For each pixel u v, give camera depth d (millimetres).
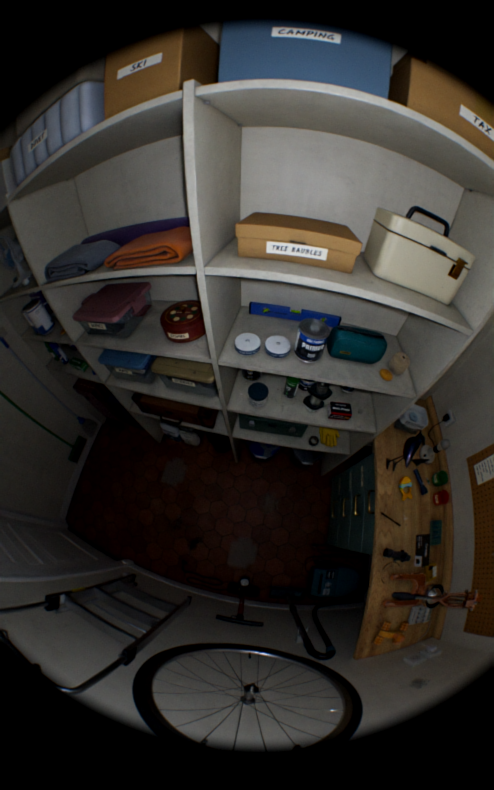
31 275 642
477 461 634
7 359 739
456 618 275
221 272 445
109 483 1552
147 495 1548
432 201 375
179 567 1215
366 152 328
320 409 1012
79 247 506
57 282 482
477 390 737
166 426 1695
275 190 504
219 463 1788
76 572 577
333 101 126
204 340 774
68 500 1327
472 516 556
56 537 882
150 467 1704
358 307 813
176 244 421
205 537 1397
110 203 525
